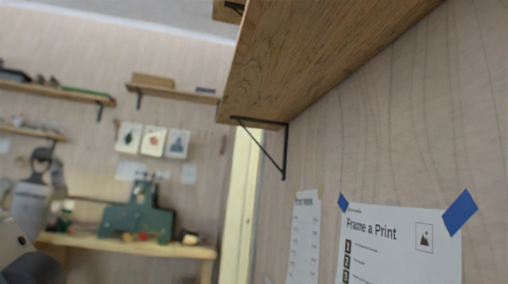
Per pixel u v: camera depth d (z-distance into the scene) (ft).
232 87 1.752
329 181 1.523
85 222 6.620
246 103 2.024
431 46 0.943
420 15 0.986
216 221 7.509
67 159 6.948
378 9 0.976
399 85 1.080
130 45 8.364
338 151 1.479
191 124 8.139
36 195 4.309
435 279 0.745
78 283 6.123
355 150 1.316
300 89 1.707
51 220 5.855
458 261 0.691
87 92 7.060
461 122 0.777
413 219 0.883
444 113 0.844
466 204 0.709
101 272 6.363
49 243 5.419
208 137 8.154
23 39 7.503
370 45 1.196
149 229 5.574
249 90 1.780
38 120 7.013
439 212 0.791
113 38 8.283
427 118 0.910
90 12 8.210
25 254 0.467
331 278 1.314
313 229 1.601
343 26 1.083
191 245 5.715
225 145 8.213
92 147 7.220
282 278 1.968
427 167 0.873
